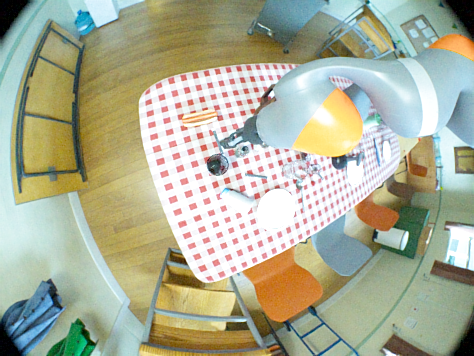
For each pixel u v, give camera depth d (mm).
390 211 1040
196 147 546
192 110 538
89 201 1003
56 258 500
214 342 436
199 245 550
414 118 114
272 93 615
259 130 317
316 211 683
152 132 493
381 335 711
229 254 583
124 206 1101
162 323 741
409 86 98
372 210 1172
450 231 999
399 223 1926
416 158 2017
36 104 397
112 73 988
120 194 1090
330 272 1702
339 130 192
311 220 673
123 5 812
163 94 500
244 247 599
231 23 1258
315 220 678
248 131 361
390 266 1613
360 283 1713
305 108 202
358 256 862
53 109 594
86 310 521
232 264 581
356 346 787
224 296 848
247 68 569
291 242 642
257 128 325
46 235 481
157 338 365
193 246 543
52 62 415
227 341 456
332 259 930
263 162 612
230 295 858
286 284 857
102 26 823
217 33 1228
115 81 1009
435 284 644
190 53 1178
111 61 964
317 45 1576
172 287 766
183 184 534
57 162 671
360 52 1215
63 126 733
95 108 976
